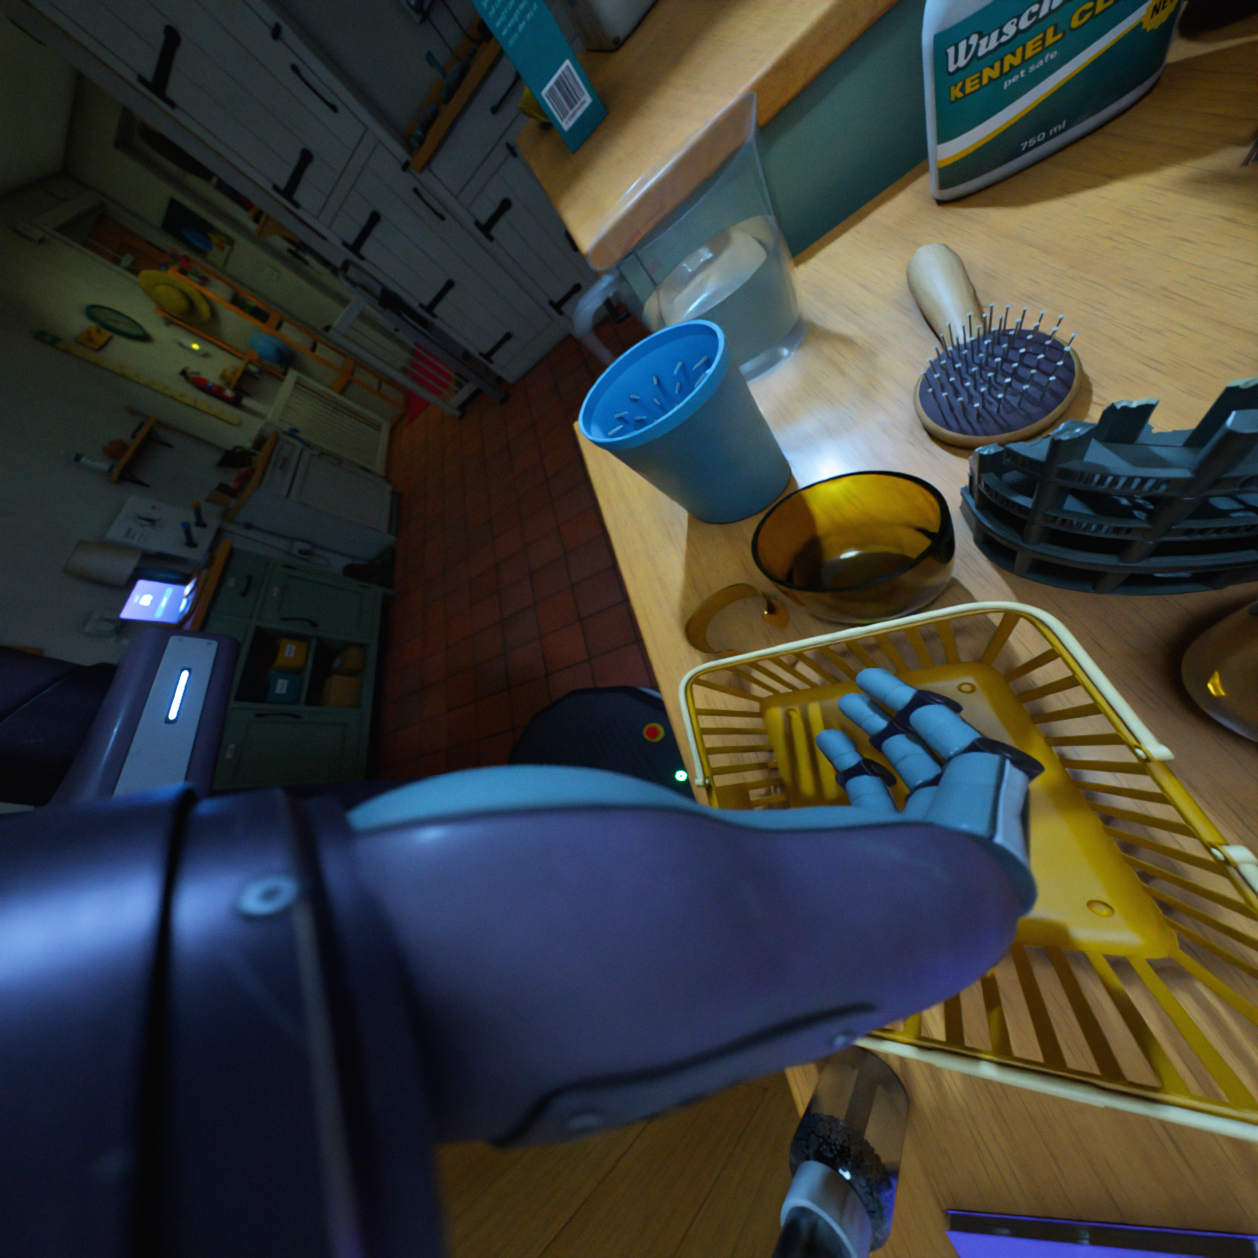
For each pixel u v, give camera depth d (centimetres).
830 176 35.8
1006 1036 12.2
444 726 176.0
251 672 208.1
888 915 5.1
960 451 24.4
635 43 48.5
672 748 83.5
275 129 150.5
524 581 176.8
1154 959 15.0
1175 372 20.0
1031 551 17.8
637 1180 50.0
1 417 191.6
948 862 5.9
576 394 203.6
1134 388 20.7
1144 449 12.2
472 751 159.7
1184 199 22.1
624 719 92.5
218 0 126.3
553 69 42.5
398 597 248.1
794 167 34.9
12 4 133.5
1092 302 23.0
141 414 235.2
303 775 168.4
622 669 129.8
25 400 201.6
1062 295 24.0
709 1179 48.7
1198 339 19.9
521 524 194.0
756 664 19.9
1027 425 21.7
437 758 171.5
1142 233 22.7
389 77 156.7
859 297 32.3
